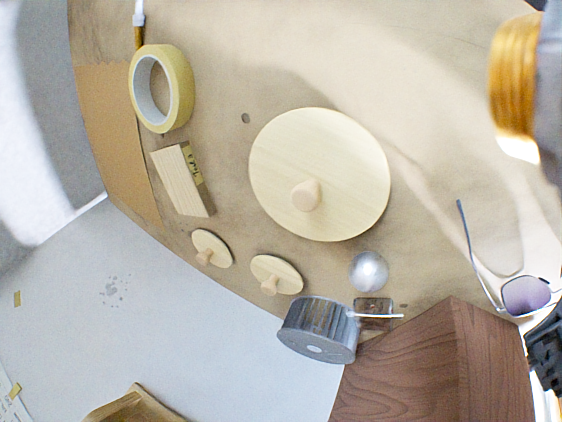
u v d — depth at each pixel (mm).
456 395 100
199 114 194
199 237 313
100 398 185
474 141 106
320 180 167
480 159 110
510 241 123
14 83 162
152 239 472
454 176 126
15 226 253
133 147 280
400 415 138
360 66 116
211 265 387
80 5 155
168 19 141
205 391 264
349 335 250
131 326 306
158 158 238
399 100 118
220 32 136
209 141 209
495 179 110
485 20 61
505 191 109
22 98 192
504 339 139
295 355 353
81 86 263
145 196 355
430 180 137
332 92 135
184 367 285
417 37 89
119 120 261
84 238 401
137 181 337
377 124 134
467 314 165
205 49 150
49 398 134
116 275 370
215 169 229
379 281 169
